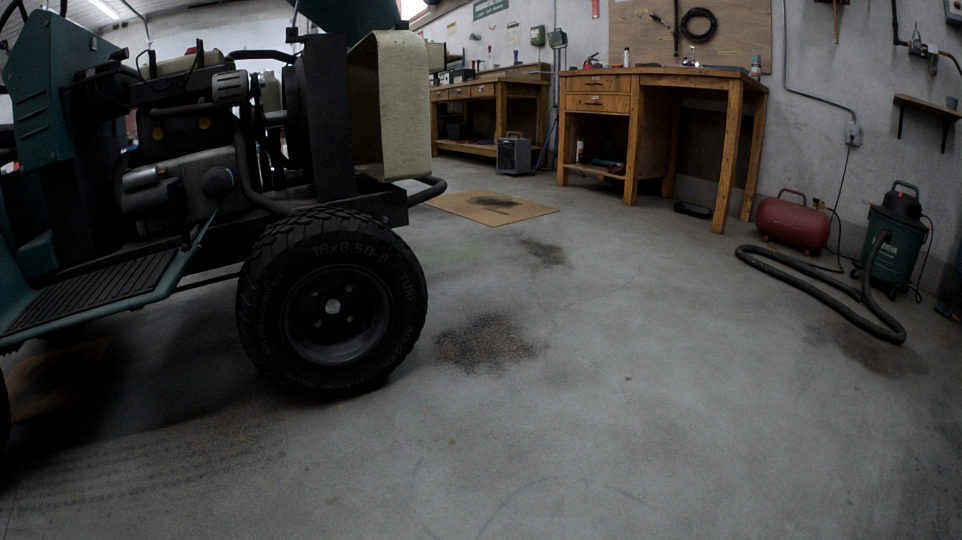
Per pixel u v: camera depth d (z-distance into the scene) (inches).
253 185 31.80
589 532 18.13
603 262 55.95
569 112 100.99
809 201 65.55
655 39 88.58
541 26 123.49
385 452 24.25
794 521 15.11
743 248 58.64
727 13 67.22
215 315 40.88
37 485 11.61
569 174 131.39
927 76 30.25
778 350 32.58
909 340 28.93
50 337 29.11
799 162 65.44
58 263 18.79
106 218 24.10
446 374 32.68
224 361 32.47
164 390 26.98
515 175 127.69
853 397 23.58
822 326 35.62
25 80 10.57
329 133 31.31
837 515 14.02
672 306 42.89
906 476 13.51
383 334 29.19
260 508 18.36
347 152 32.94
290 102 29.32
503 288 48.33
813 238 55.69
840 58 47.70
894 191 38.09
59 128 14.91
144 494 16.34
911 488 12.31
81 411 21.11
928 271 39.94
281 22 228.34
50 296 16.02
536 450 24.56
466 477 22.48
